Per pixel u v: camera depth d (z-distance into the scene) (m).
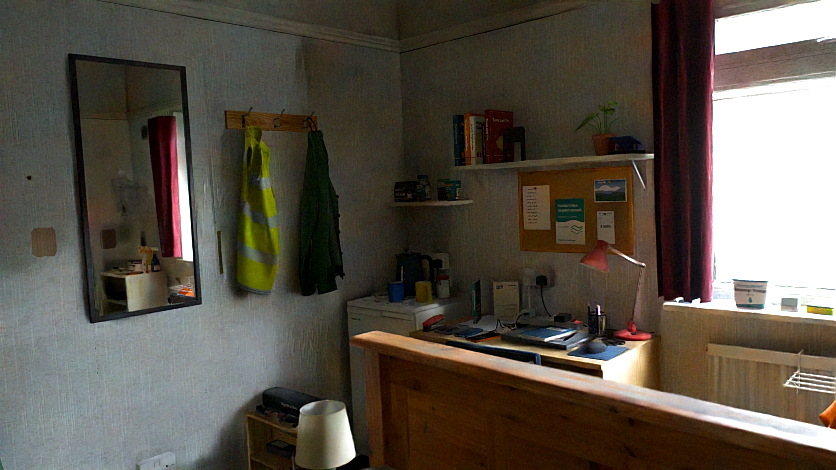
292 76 3.078
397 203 3.433
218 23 2.789
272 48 2.993
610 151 2.634
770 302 2.534
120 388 2.507
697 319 2.604
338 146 3.294
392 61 3.568
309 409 2.013
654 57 2.577
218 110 2.796
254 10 2.920
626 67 2.719
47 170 2.306
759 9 2.487
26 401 2.269
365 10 3.415
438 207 3.504
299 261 3.047
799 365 2.278
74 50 2.366
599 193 2.839
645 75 2.667
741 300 2.471
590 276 2.915
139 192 2.537
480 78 3.241
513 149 3.123
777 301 2.517
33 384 2.284
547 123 3.001
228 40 2.826
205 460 2.777
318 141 3.022
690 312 2.621
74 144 2.371
